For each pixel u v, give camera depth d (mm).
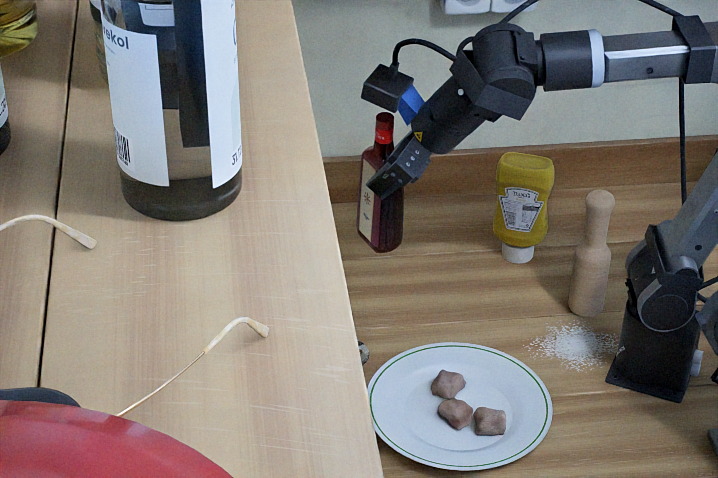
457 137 1395
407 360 1555
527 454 1458
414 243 1776
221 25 656
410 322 1641
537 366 1577
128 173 700
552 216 1831
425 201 1858
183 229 705
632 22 1760
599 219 1573
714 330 1475
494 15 1728
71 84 832
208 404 596
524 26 1743
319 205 725
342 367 617
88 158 761
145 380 608
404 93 1409
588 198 1568
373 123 1800
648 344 1512
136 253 688
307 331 638
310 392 603
